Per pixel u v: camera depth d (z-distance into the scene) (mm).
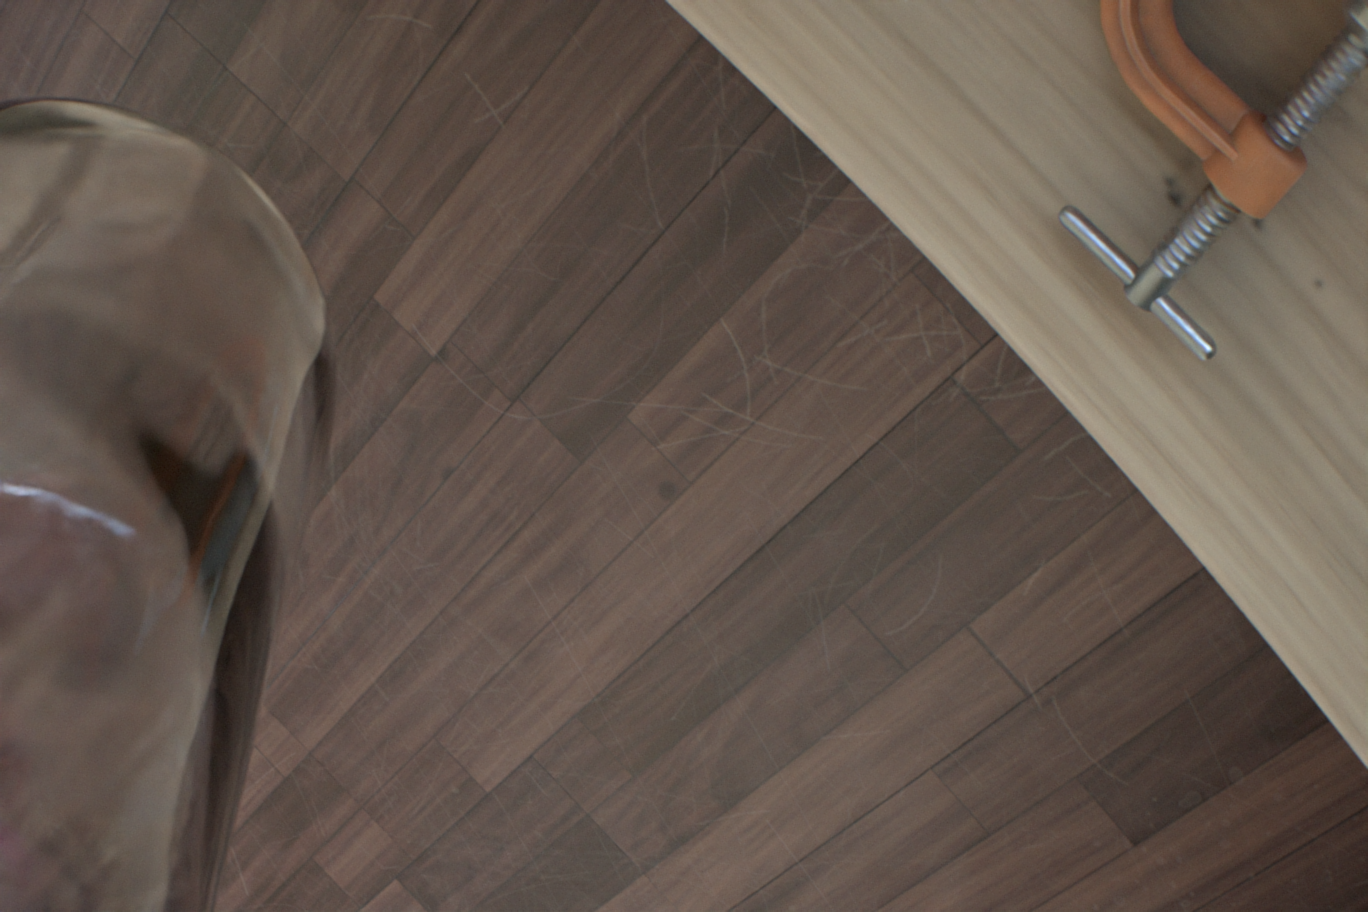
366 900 1749
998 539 1197
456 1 1193
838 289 1163
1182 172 305
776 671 1357
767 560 1309
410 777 1628
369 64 1258
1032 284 335
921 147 332
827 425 1224
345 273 1373
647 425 1303
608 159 1201
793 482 1263
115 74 1381
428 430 1413
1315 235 297
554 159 1224
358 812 1689
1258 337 314
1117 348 332
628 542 1368
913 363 1163
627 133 1183
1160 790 1225
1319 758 1141
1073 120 312
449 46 1216
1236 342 317
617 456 1332
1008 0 306
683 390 1271
